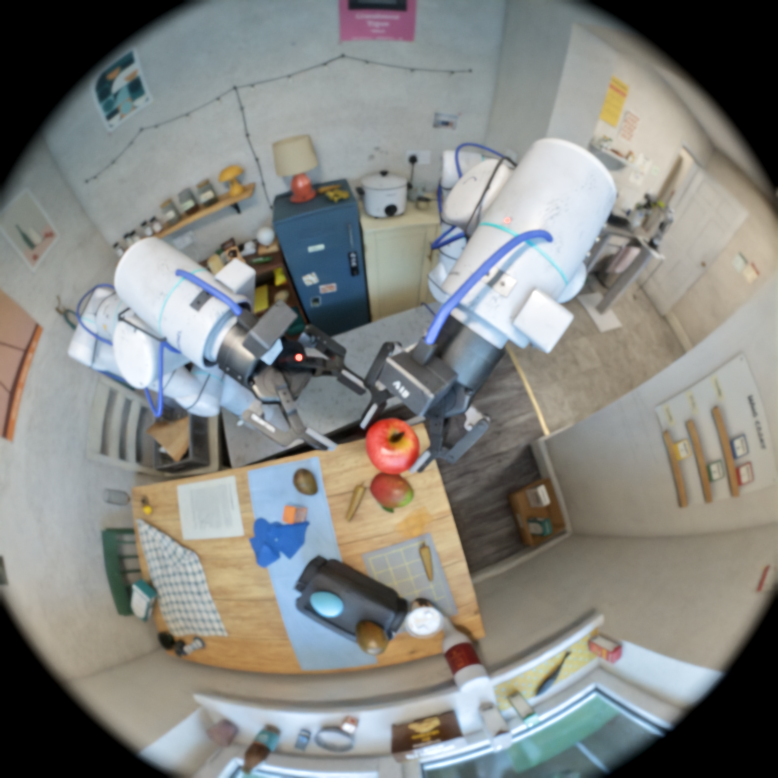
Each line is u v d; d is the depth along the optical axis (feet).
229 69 1.179
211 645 1.706
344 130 2.773
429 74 1.972
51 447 1.361
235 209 3.353
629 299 7.088
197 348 0.733
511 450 5.084
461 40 1.314
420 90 2.254
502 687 1.089
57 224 1.114
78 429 1.937
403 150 3.321
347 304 5.150
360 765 0.590
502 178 0.621
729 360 0.938
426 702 1.087
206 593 2.008
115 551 1.831
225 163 2.599
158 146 1.705
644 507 2.201
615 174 3.536
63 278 1.571
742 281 2.441
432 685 1.383
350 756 0.726
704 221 3.029
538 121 1.968
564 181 0.421
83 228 1.742
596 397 5.509
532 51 1.031
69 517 1.352
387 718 1.010
